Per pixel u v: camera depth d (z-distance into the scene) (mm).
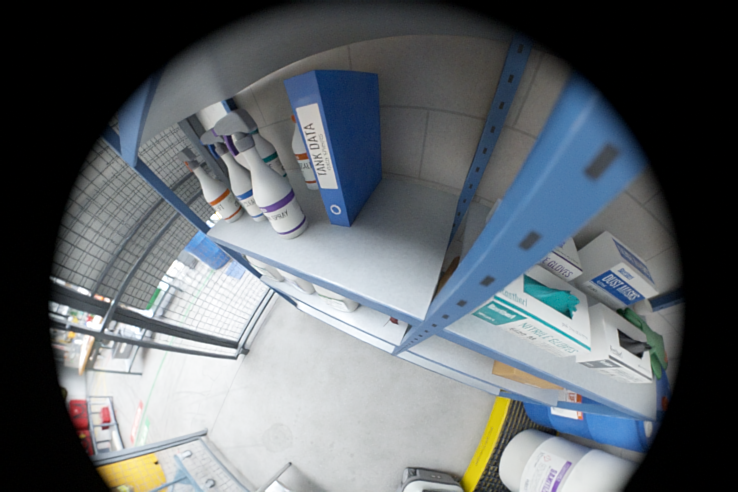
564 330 159
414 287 286
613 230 170
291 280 629
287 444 955
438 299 207
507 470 561
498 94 124
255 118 334
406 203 382
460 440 878
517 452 583
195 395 1118
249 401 1099
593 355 155
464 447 851
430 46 104
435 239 326
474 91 152
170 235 508
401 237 334
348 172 258
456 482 658
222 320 1431
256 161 196
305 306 1268
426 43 101
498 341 233
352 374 1154
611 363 125
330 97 128
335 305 652
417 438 927
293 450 935
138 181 264
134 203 293
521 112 141
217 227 459
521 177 54
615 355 122
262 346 1288
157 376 1207
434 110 221
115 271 304
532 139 170
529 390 486
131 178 237
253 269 762
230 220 436
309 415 1048
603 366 145
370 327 672
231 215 423
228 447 923
